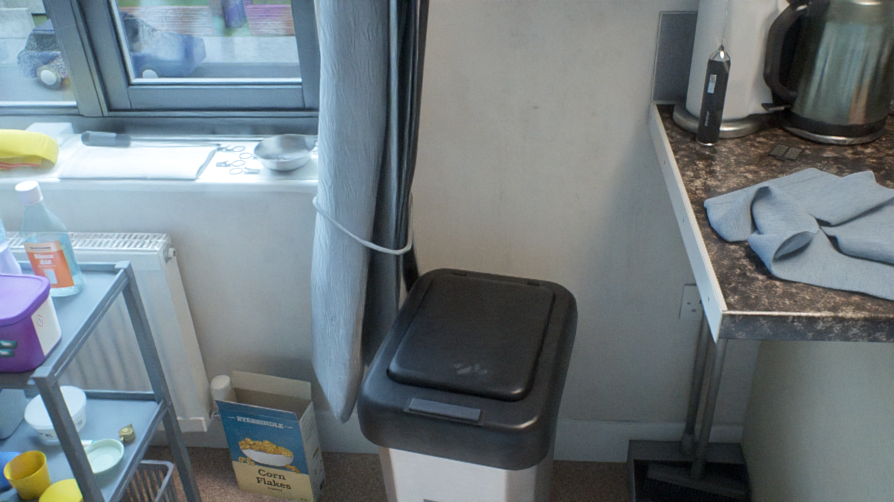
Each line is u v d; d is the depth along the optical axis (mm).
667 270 1627
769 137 1297
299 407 1775
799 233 967
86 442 1466
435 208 1591
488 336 1343
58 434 1220
